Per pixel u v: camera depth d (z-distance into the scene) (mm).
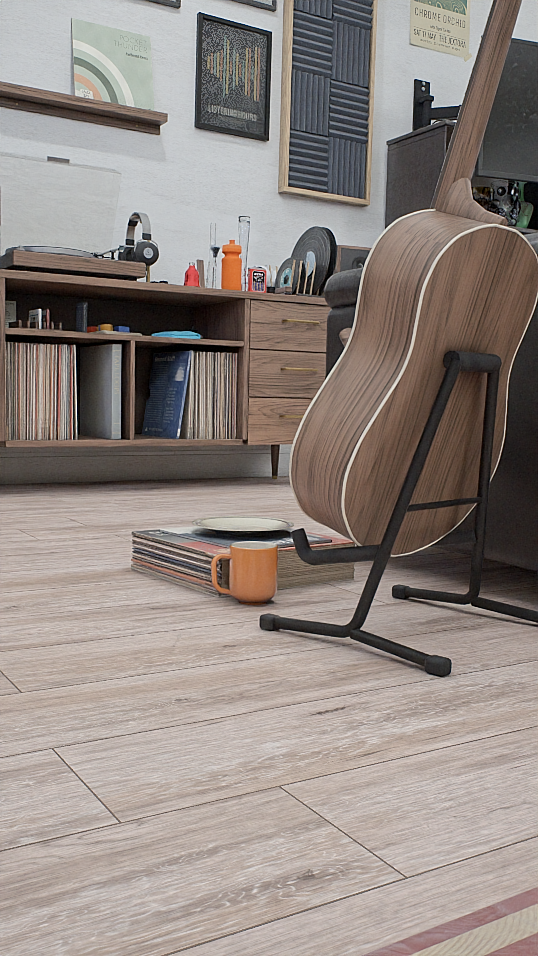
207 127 3652
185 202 3658
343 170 3987
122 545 2087
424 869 678
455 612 1501
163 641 1286
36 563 1846
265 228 3854
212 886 647
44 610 1452
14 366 2942
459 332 1264
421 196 3918
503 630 1390
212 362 3309
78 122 3409
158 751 890
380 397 1214
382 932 596
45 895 631
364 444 1212
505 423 1453
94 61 3391
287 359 3407
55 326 3054
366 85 3998
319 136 3906
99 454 3555
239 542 1565
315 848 705
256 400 3355
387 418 1225
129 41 3470
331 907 624
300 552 1367
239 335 3339
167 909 617
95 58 3394
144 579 1711
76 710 999
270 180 3846
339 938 589
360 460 1220
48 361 2999
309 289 3637
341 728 963
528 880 665
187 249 3681
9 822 736
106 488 3321
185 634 1326
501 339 1347
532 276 1338
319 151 3918
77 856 685
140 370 3560
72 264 2975
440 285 1192
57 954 565
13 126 3290
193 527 1848
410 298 1189
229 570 1531
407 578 1777
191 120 3639
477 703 1052
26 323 2971
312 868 675
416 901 634
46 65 3330
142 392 3572
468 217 1265
